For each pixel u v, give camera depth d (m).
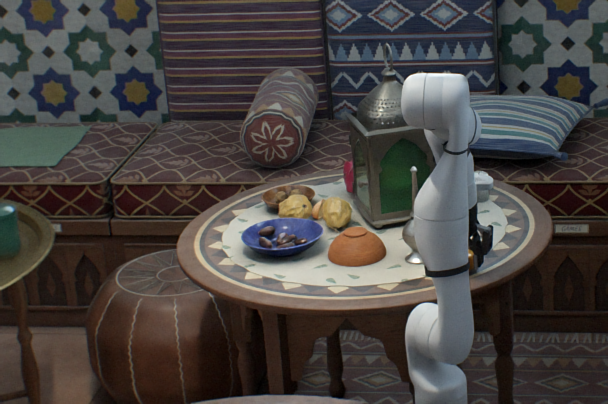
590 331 3.953
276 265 3.087
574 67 4.387
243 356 3.387
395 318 3.031
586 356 3.819
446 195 2.513
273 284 3.001
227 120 4.468
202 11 4.364
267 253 3.094
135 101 4.616
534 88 4.425
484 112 3.963
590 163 3.895
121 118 4.642
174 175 4.001
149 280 3.664
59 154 4.194
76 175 4.046
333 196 3.445
